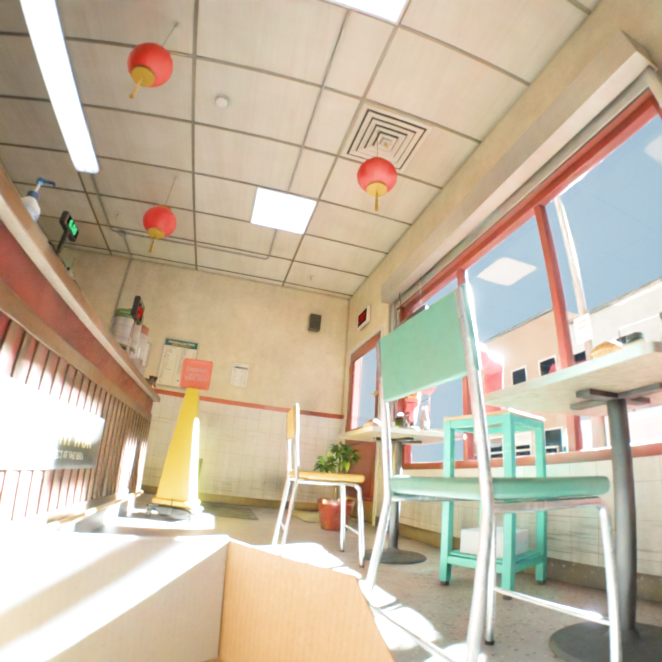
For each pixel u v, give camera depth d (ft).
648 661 1.961
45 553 1.736
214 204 12.278
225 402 15.210
